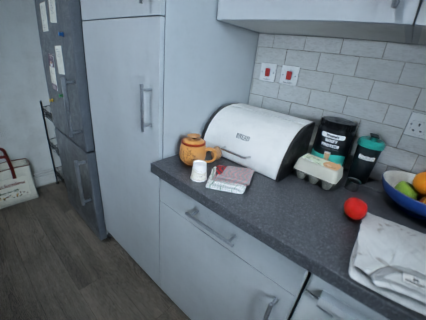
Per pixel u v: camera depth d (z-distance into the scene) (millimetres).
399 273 435
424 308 379
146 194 987
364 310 515
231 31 904
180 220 861
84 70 1092
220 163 879
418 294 391
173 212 879
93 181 1338
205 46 828
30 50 1692
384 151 846
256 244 636
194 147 783
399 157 818
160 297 1266
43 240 1523
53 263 1372
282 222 591
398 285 406
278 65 1033
